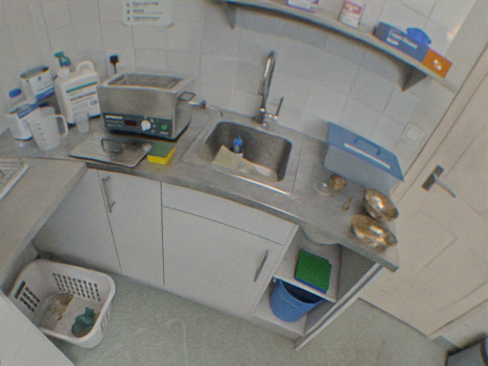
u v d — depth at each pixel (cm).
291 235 87.7
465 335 136.3
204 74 80.4
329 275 108.5
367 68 50.4
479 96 30.8
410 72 41.6
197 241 107.7
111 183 92.6
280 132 88.7
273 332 160.3
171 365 154.2
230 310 146.5
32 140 87.5
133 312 163.2
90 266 171.4
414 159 72.8
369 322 163.7
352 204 77.0
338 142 71.4
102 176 90.3
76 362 154.3
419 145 65.9
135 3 52.1
